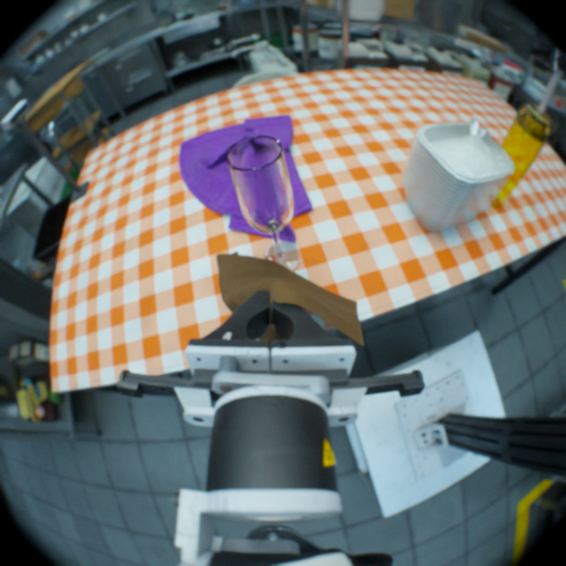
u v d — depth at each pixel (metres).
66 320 0.426
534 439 0.187
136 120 2.178
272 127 0.544
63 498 0.844
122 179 0.561
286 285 0.200
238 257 0.397
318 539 0.777
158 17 1.493
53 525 0.713
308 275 0.404
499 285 1.040
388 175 0.465
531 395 0.863
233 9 1.478
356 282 0.391
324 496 0.071
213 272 0.424
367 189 0.455
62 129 1.955
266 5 1.500
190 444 1.015
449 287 0.370
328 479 0.079
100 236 0.495
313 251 0.418
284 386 0.114
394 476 0.515
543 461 0.155
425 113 0.549
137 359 0.381
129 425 1.062
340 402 0.124
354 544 0.741
